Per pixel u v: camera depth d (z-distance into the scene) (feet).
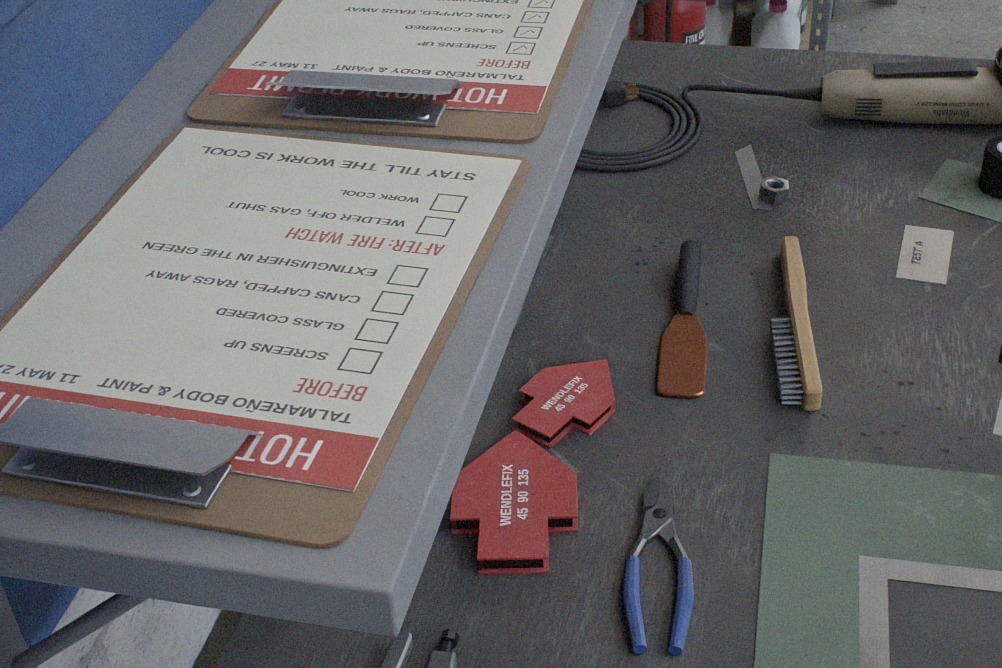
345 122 2.781
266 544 1.878
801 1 11.126
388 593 1.801
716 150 5.362
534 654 3.471
